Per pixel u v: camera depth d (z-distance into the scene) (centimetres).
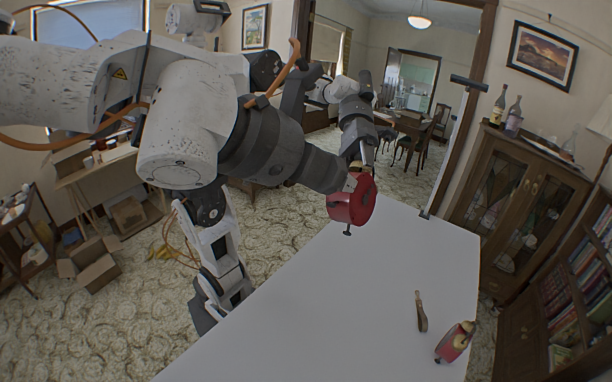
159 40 12.6
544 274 99.7
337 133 468.6
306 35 179.3
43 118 7.4
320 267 78.6
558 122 91.9
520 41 84.0
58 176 101.0
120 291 119.1
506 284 124.0
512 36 85.1
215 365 45.1
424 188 299.4
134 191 207.0
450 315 63.3
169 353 96.0
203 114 14.7
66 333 75.6
